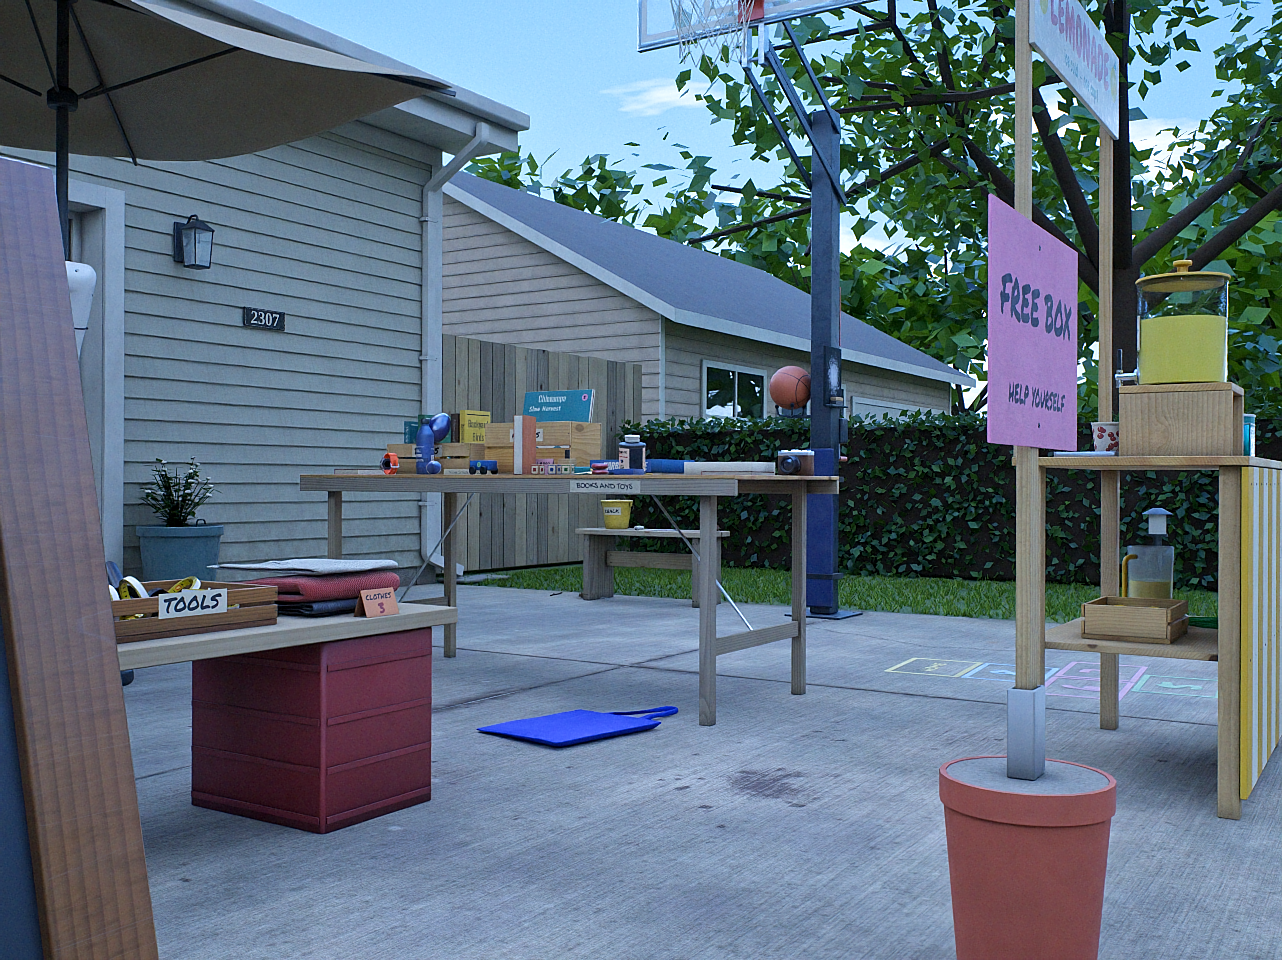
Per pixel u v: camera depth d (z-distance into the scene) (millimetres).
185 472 6782
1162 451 2795
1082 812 1549
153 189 6607
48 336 459
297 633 2388
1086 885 1568
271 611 2428
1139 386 2822
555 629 5900
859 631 5873
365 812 2562
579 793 2805
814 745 3327
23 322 452
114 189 6366
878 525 9386
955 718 3716
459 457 4636
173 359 6719
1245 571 2581
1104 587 3562
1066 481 8632
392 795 2633
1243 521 2583
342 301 7760
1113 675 3548
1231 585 2611
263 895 2107
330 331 7682
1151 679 4472
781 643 5424
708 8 5963
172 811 2638
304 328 7500
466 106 7939
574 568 9853
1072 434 1811
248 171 7130
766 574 9387
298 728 2503
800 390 6573
